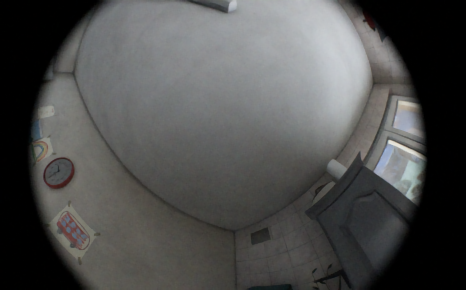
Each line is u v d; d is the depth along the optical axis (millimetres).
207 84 314
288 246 384
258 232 701
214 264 426
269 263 354
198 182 530
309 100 314
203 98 341
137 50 152
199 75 293
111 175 352
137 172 526
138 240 247
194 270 303
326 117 338
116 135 382
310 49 163
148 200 535
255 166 480
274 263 330
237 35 192
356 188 135
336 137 386
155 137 409
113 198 283
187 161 469
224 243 690
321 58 170
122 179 431
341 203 177
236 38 202
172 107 350
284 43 185
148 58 204
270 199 613
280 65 255
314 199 383
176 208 693
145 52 178
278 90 315
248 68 279
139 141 414
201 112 367
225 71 289
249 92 329
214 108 361
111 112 298
